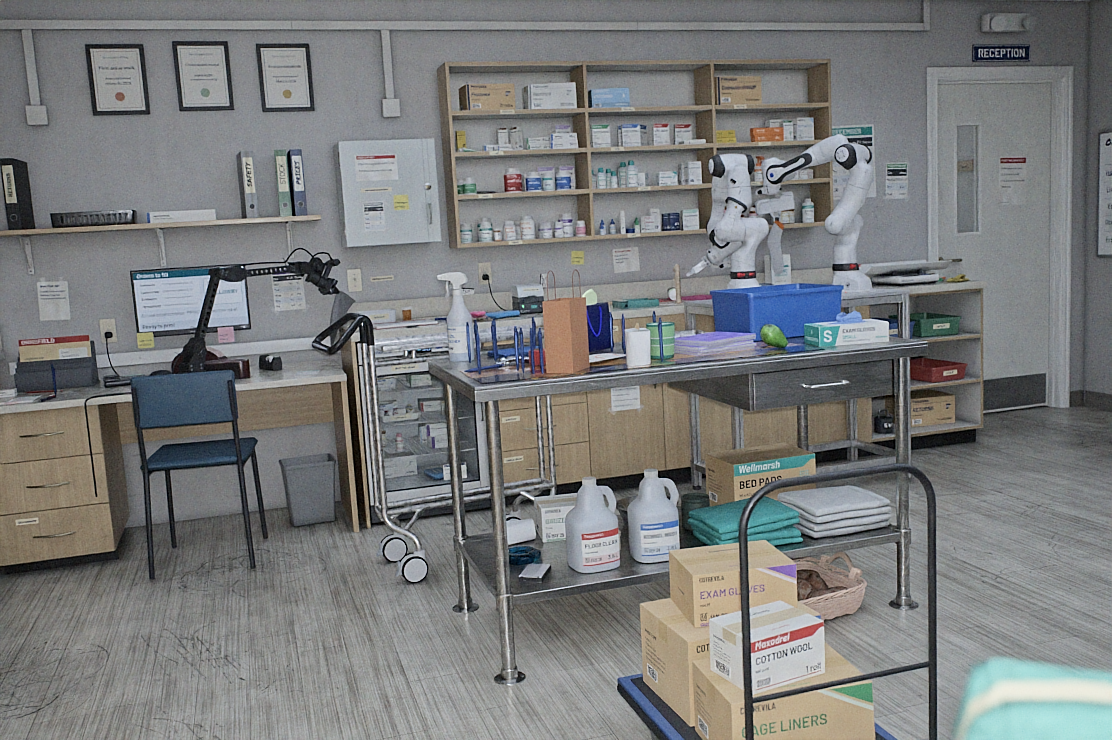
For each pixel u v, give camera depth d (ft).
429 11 16.874
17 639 11.820
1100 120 20.703
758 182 18.205
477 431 15.925
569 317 9.762
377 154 16.008
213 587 13.247
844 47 19.195
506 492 13.731
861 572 11.309
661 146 17.587
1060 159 20.954
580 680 9.896
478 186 17.424
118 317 16.009
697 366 10.028
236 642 11.350
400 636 11.252
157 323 15.872
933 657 6.824
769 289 12.619
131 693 10.187
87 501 14.262
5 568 14.288
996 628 10.551
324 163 16.659
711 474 12.472
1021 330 21.446
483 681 9.998
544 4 17.425
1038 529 13.670
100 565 14.471
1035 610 10.959
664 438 16.861
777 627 7.215
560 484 16.666
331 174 16.712
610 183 17.726
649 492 10.626
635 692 8.437
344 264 16.939
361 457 15.415
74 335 15.852
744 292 12.494
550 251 17.960
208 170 16.150
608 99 17.320
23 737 9.379
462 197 16.672
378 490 13.385
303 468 15.743
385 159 16.051
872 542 11.047
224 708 9.735
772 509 11.061
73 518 14.233
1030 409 21.655
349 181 15.930
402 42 16.803
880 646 10.276
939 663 9.816
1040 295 21.486
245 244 16.442
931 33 19.710
